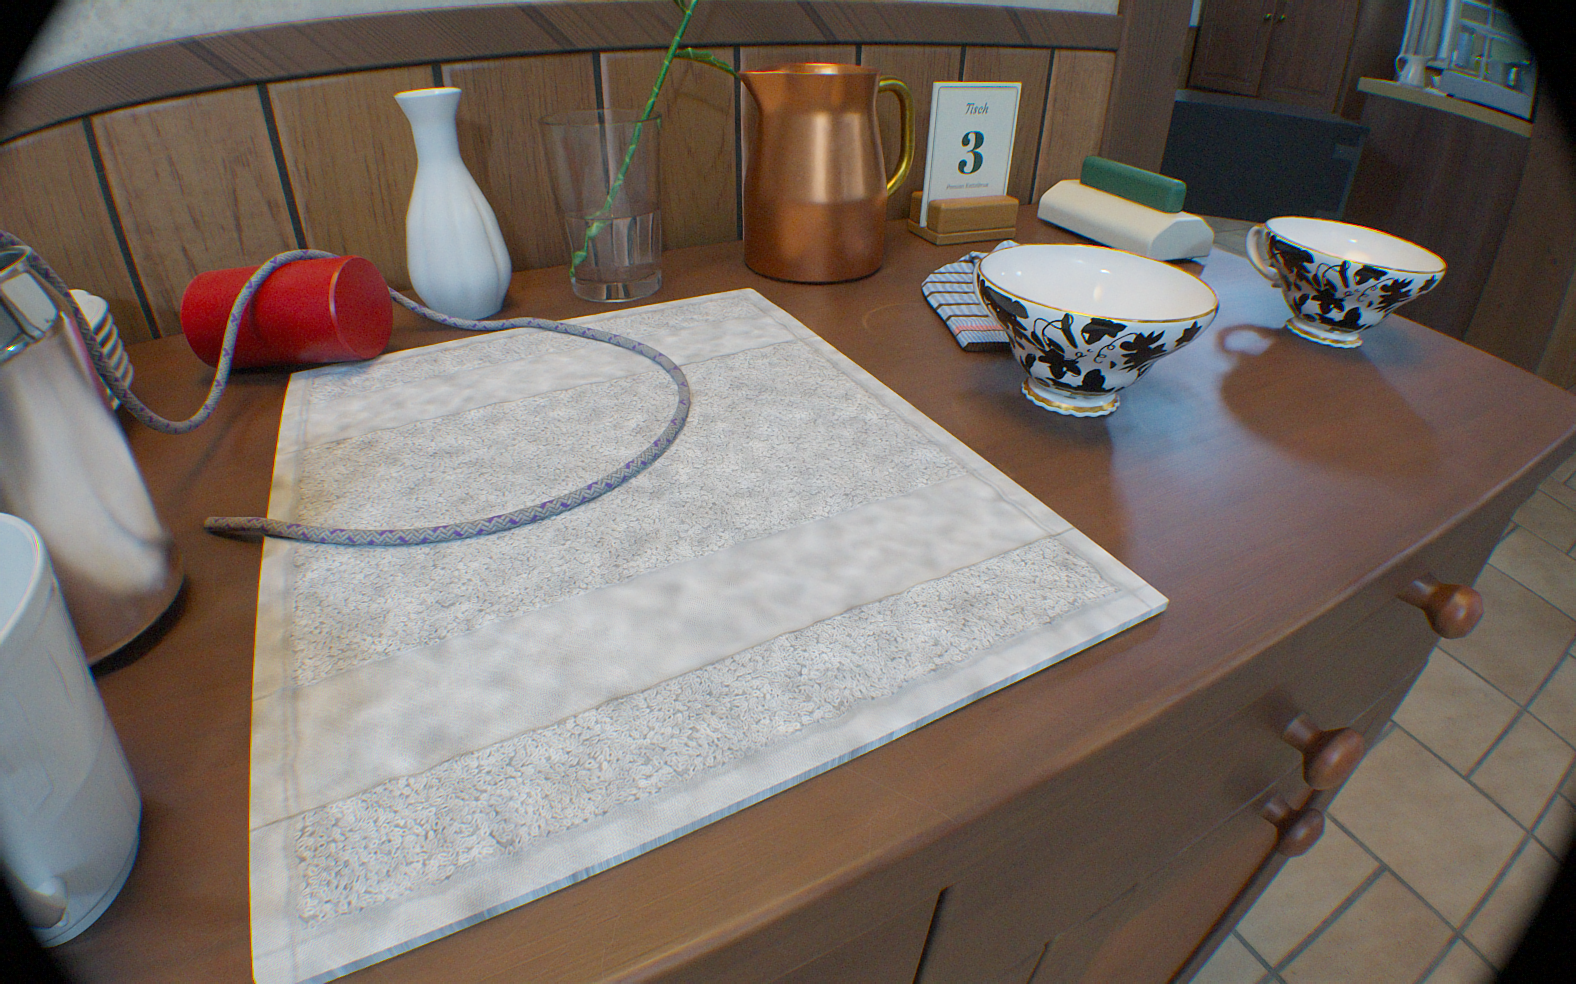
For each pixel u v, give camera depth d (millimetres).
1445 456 308
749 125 525
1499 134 1726
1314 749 328
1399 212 2055
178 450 302
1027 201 676
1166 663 209
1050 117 640
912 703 192
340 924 141
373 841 157
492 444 299
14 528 135
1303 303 404
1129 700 198
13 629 110
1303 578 239
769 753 179
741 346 381
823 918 161
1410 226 2037
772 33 497
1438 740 1136
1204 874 471
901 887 172
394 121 423
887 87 474
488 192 468
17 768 111
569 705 191
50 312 168
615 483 271
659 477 278
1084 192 573
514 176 471
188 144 377
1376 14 3403
